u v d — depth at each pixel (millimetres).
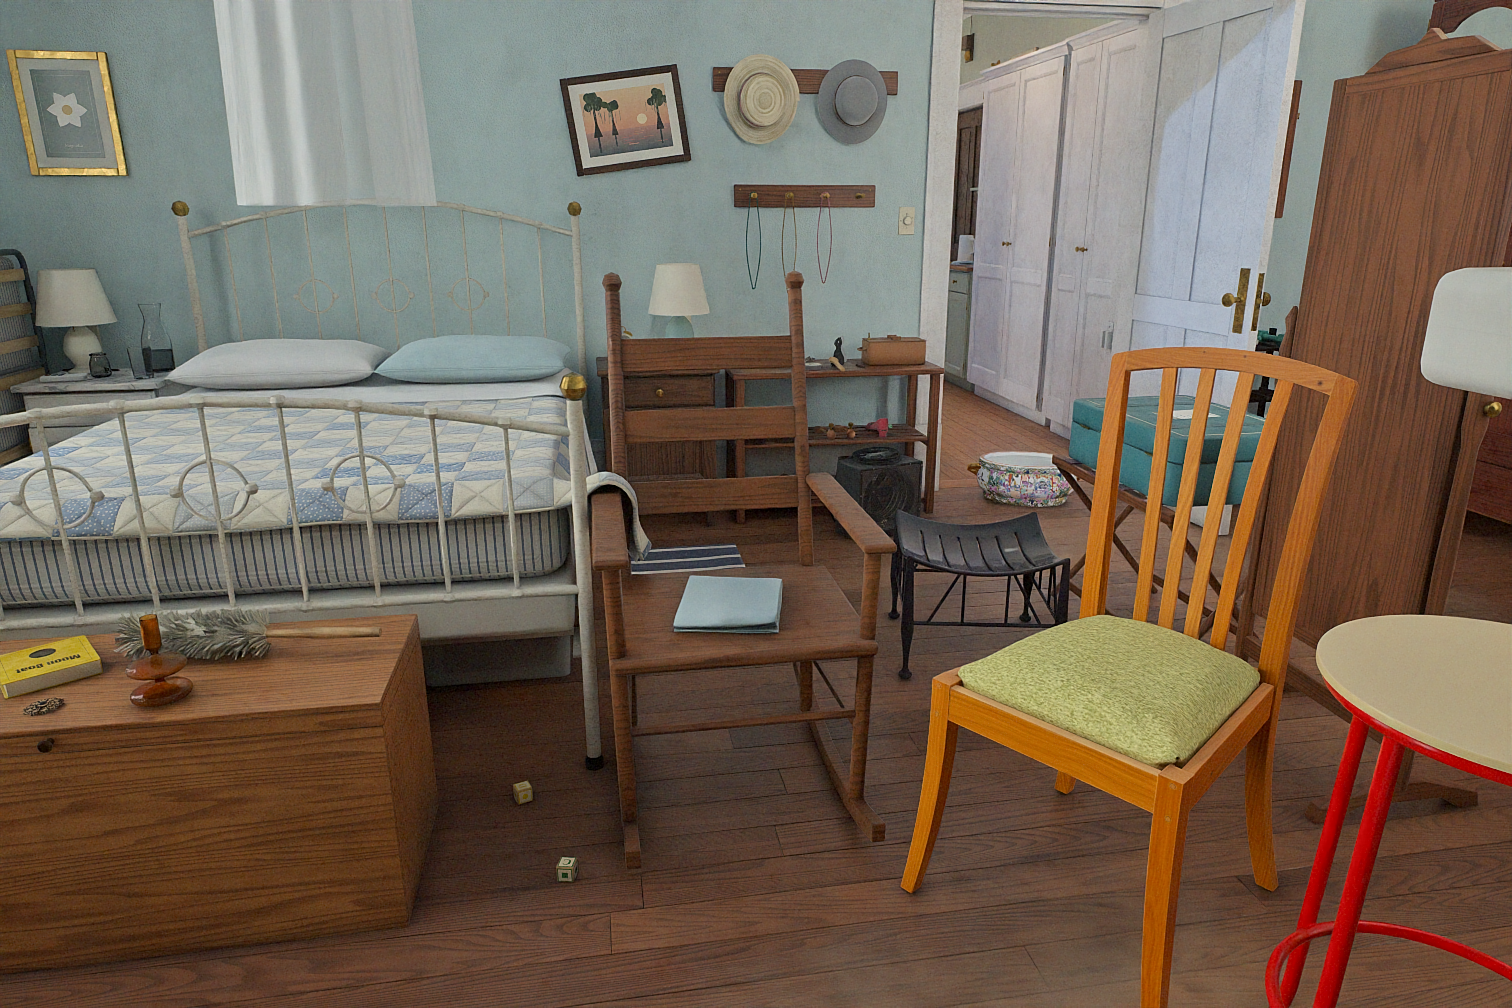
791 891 1826
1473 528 3935
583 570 2088
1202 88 3754
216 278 3724
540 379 3575
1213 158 3721
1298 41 3318
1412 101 1919
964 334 6853
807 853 1936
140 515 1910
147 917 1643
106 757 1553
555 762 2257
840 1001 1571
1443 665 1041
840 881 1854
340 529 2082
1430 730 910
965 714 1665
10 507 1974
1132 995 1583
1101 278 4935
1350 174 2083
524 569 2187
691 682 2642
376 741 1625
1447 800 2071
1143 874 1873
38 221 3568
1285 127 3397
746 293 4091
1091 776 1500
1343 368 2129
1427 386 1917
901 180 4069
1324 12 4179
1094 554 1914
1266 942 1698
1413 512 1965
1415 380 1944
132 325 3720
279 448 2500
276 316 3799
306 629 1764
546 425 1995
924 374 3936
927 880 1856
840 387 4279
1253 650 2473
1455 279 241
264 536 2058
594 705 2185
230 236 3692
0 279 3380
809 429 4204
